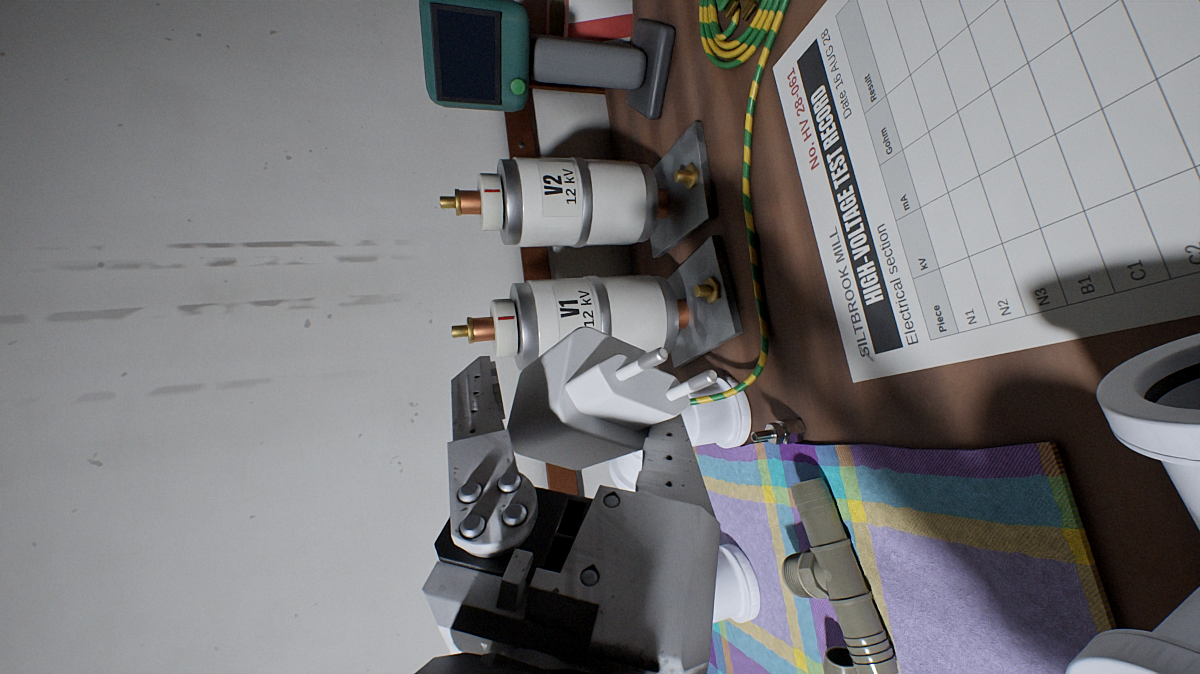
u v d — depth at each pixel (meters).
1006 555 0.206
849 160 0.270
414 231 0.522
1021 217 0.193
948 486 0.227
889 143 0.246
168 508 0.410
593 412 0.151
